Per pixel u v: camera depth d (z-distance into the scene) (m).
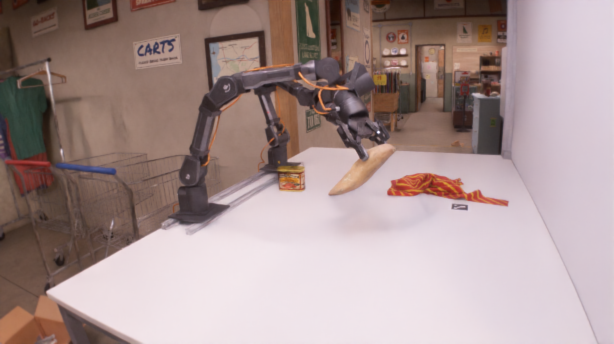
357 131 0.847
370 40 4.263
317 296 0.658
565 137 0.742
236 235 0.937
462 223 0.927
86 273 0.748
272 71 0.903
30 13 2.758
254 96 2.132
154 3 2.216
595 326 0.471
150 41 2.309
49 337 1.573
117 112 2.604
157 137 2.510
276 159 1.499
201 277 0.737
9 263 2.464
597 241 0.517
